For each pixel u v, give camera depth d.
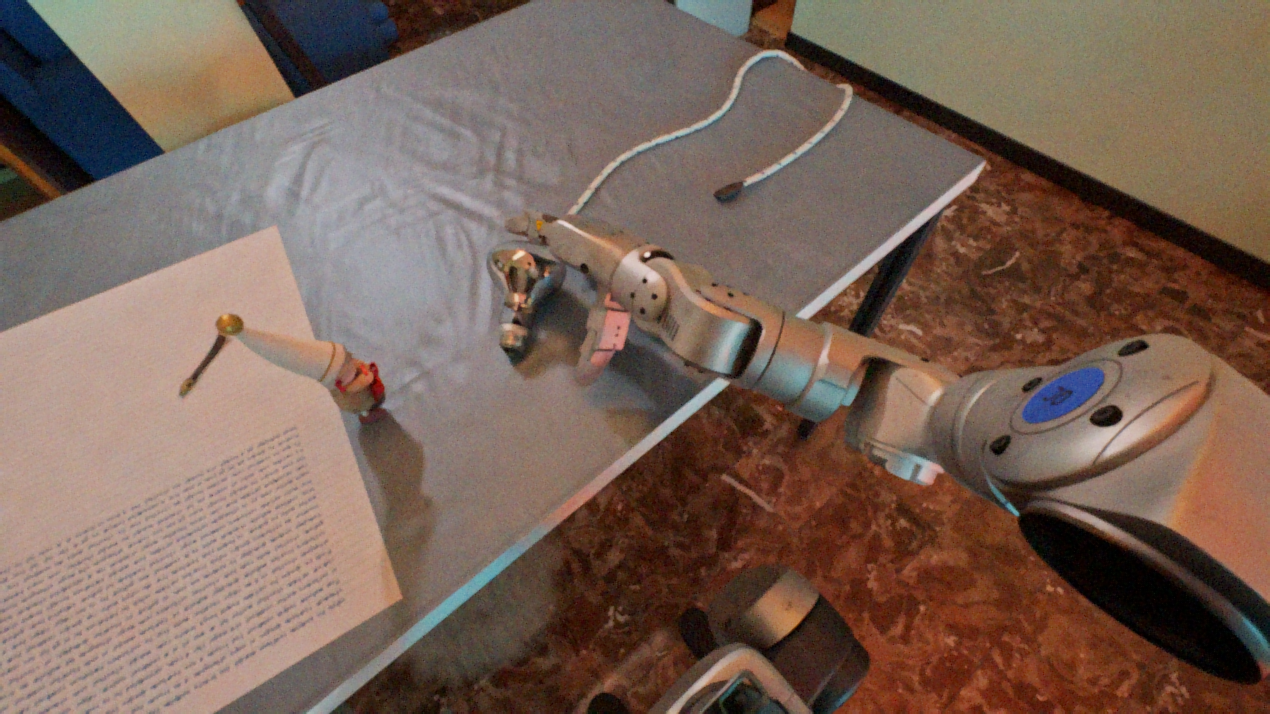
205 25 1.097
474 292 0.568
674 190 0.644
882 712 1.013
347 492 0.451
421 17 2.646
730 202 0.628
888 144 0.674
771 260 0.574
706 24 0.861
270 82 1.230
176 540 0.435
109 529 0.442
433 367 0.517
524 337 0.510
